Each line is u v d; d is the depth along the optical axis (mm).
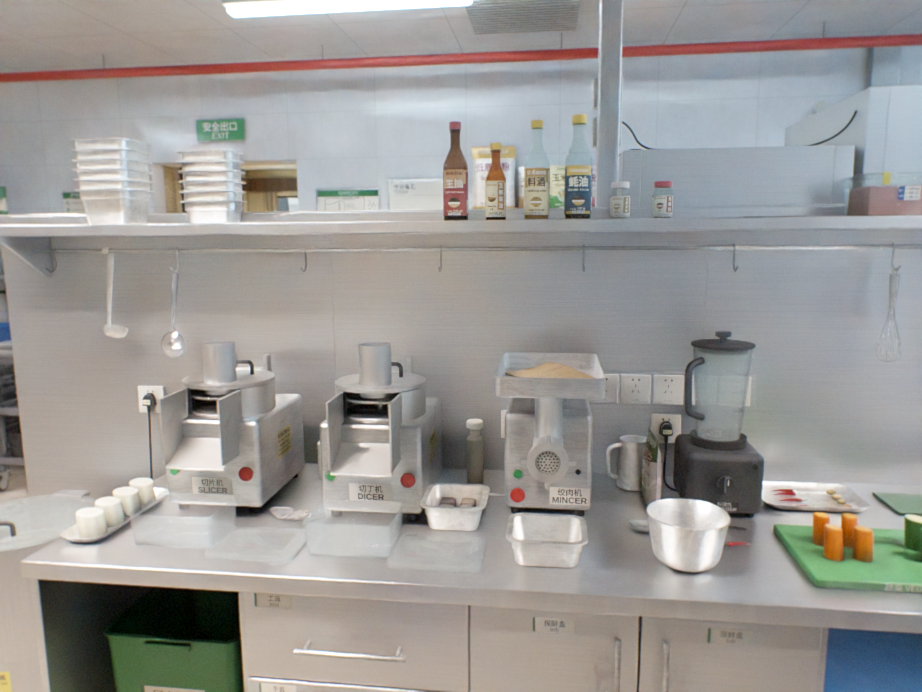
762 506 1834
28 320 2273
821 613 1330
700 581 1434
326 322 2142
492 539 1643
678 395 1997
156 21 3657
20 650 1900
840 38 3728
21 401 2322
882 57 4061
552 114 4421
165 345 2060
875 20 3725
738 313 1979
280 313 2157
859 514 1777
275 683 1532
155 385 2250
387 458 1684
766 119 4262
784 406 2002
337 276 2115
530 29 3810
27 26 3725
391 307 2108
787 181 1935
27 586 1887
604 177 1992
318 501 1892
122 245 2191
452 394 2125
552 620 1424
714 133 4313
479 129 4493
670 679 1411
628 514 1787
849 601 1351
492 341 2084
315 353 2162
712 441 1760
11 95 4872
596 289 2020
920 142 1877
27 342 2286
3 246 2244
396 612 1468
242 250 2056
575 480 1744
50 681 1617
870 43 3712
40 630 1593
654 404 2020
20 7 3426
